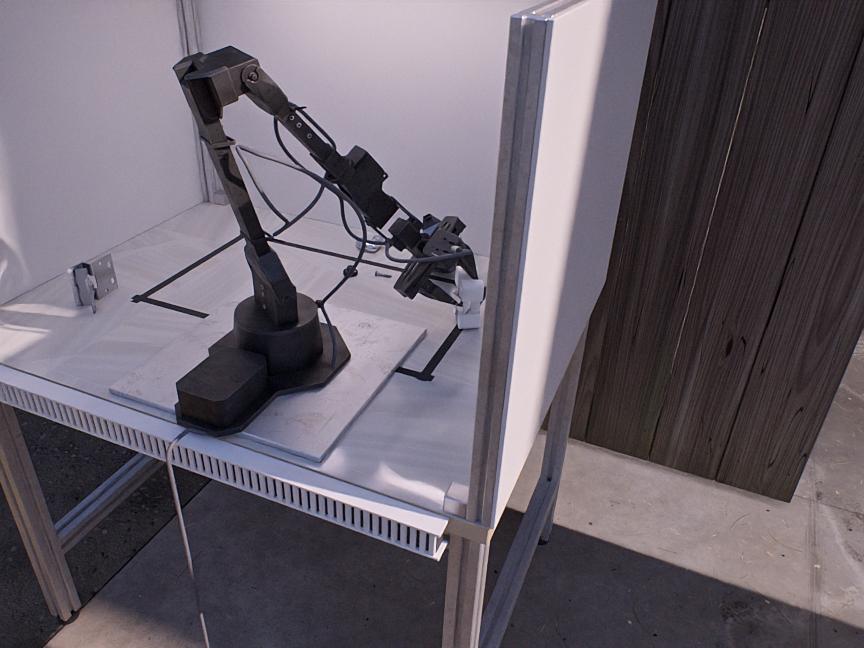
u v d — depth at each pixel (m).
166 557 1.626
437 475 0.893
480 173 1.361
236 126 1.530
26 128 1.169
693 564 1.672
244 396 0.946
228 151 0.877
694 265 1.620
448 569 0.900
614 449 1.954
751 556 1.700
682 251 1.616
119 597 1.530
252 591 1.557
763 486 1.820
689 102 1.463
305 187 1.536
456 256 0.969
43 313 1.185
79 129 1.266
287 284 0.979
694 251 1.605
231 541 1.673
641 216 1.616
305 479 0.882
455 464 0.912
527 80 0.562
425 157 1.390
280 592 1.558
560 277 0.841
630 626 1.521
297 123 0.910
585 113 0.743
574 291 0.986
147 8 1.347
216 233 1.484
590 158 0.844
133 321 1.175
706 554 1.699
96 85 1.279
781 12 1.327
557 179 0.684
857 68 1.320
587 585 1.608
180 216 1.552
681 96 1.464
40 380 1.032
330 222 1.554
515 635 1.491
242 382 0.939
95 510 1.458
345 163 0.975
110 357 1.084
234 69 0.812
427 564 1.640
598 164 0.917
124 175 1.389
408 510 0.845
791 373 1.648
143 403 0.992
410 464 0.908
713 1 1.362
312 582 1.584
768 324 1.616
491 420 0.751
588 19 0.646
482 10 1.216
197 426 0.928
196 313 1.205
